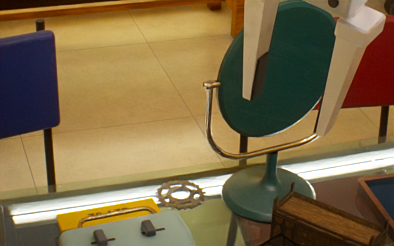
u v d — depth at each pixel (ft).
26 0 13.004
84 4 12.416
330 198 6.971
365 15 1.727
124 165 9.790
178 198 4.275
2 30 12.564
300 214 3.938
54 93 6.482
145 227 3.703
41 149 9.959
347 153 4.805
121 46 12.349
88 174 9.591
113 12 13.321
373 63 6.988
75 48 12.212
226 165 9.913
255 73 1.898
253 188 4.302
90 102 10.953
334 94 1.798
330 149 10.321
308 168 4.733
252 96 1.927
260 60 1.879
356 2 1.678
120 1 12.577
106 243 3.617
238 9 12.549
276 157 4.257
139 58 12.066
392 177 4.446
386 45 6.967
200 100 11.162
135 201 4.213
